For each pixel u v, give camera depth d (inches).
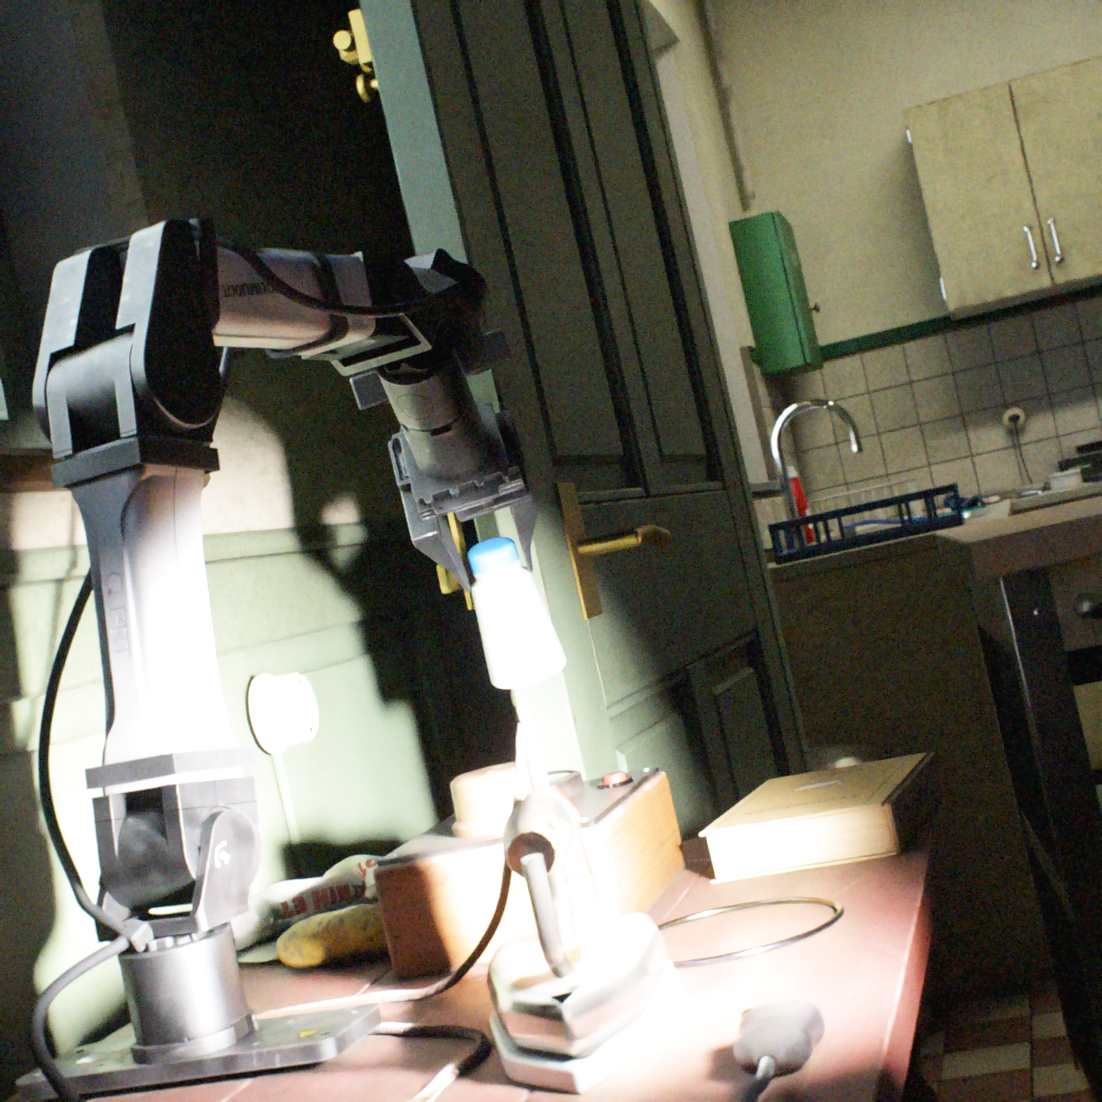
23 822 48.54
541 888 32.49
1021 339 227.21
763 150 233.64
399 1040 39.26
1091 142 212.84
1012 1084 120.85
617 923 37.97
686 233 101.91
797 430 234.26
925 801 51.79
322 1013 40.56
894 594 144.65
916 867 45.31
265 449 68.29
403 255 90.13
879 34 229.56
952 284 217.30
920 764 52.59
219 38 72.73
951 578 143.55
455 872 45.02
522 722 38.40
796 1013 31.35
